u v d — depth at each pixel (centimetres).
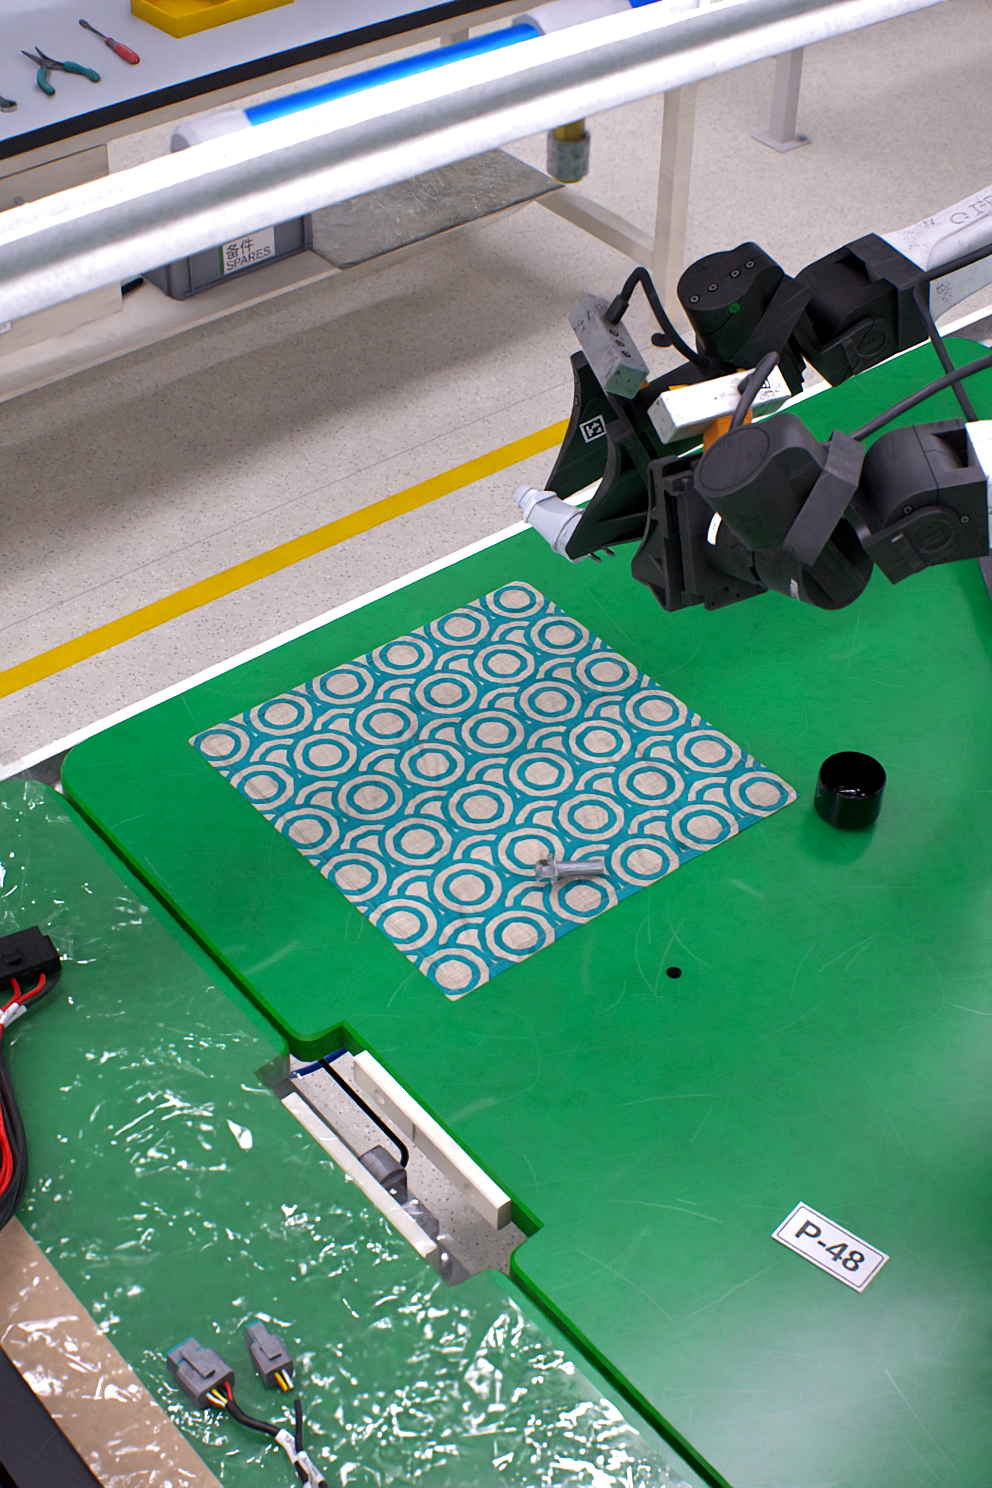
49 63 265.6
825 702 172.4
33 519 322.2
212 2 281.4
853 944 152.4
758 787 164.5
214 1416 122.6
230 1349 126.2
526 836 159.9
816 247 391.5
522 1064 143.6
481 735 168.3
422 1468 120.4
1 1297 128.0
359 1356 126.1
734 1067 143.7
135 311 332.4
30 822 160.0
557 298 374.6
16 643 299.8
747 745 168.2
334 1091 241.1
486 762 166.0
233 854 158.0
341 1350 126.4
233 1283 129.8
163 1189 135.0
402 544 318.9
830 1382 125.2
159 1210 133.7
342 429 341.8
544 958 150.9
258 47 272.0
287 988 148.2
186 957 150.1
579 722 169.7
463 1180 137.4
